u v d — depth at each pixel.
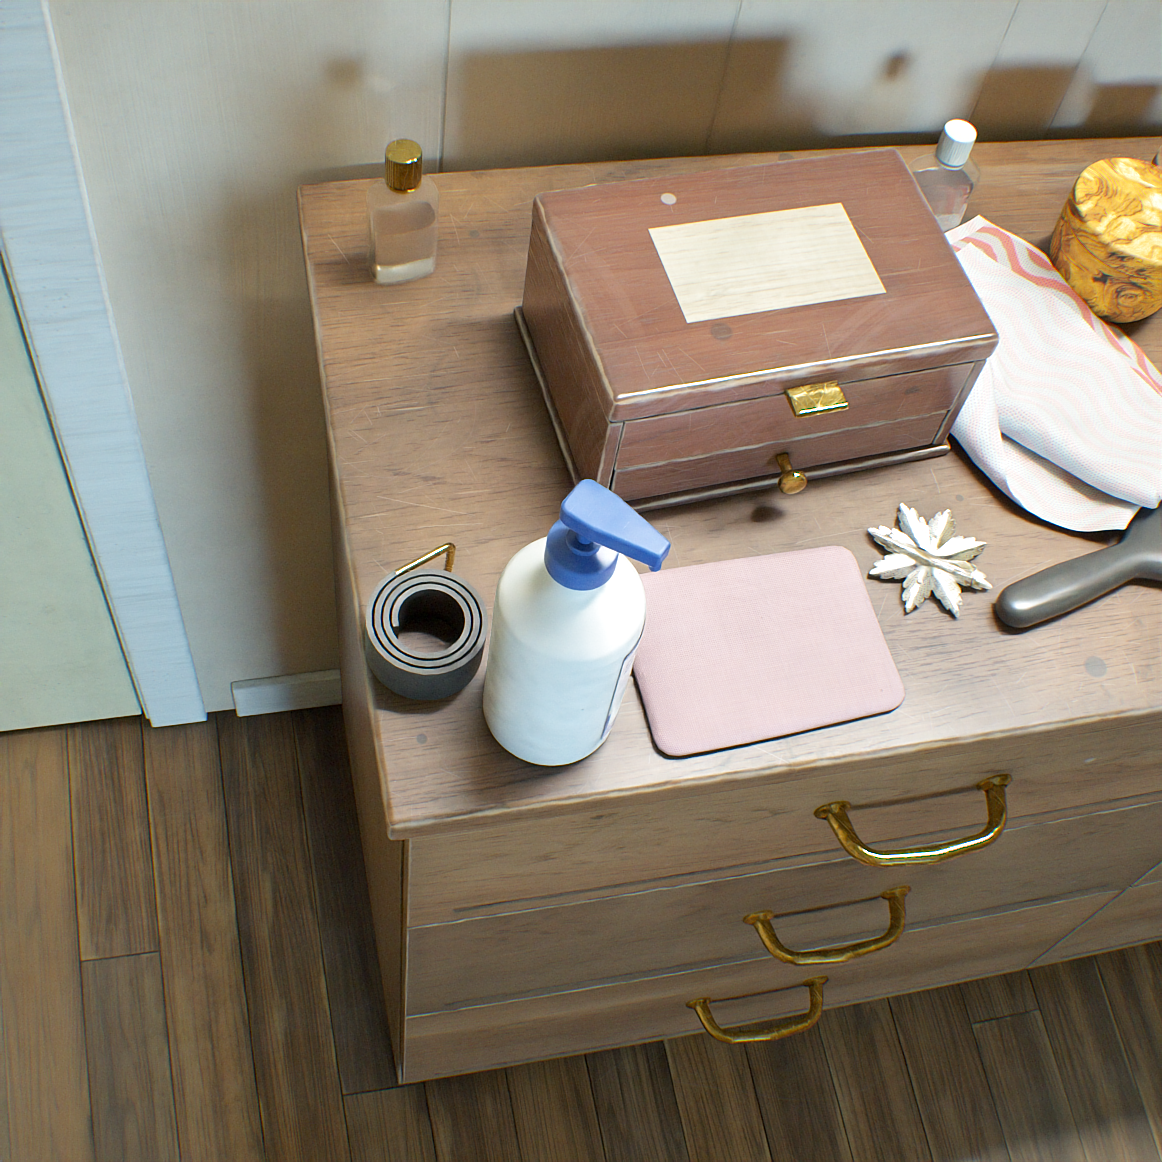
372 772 1.150
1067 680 0.871
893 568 0.894
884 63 1.031
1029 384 0.963
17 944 1.537
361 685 1.151
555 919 1.028
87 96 0.922
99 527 1.315
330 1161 1.463
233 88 0.942
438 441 0.911
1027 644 0.881
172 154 0.979
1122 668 0.879
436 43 0.944
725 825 0.924
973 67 1.048
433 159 1.032
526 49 0.962
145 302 1.097
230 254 1.073
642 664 0.840
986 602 0.893
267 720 1.694
